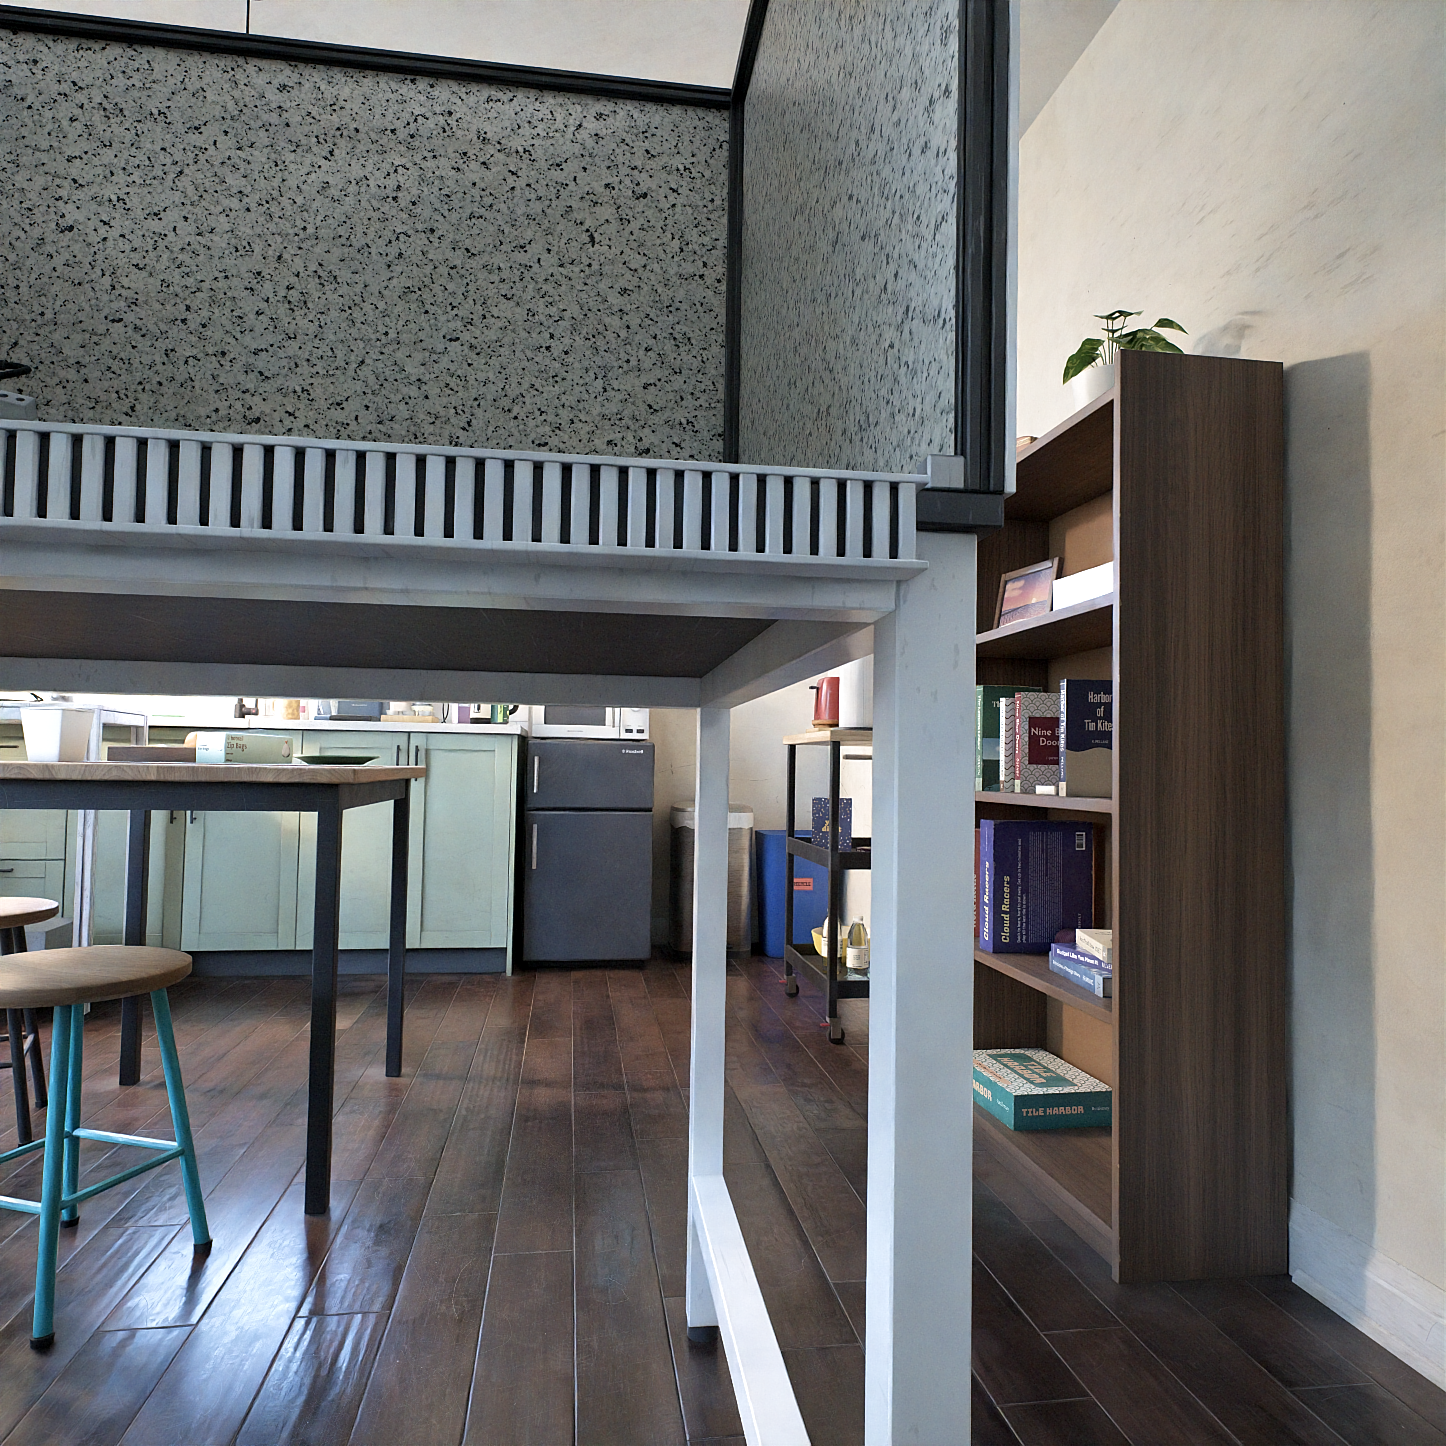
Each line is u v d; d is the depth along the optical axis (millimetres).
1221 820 1561
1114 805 1547
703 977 1355
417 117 1394
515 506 435
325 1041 1706
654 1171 1894
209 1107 2202
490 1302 1427
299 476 426
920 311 634
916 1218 489
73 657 1242
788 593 491
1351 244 1494
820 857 2905
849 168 824
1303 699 1567
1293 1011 1574
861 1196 1800
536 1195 1781
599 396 1415
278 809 1715
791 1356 1309
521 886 4223
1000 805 2329
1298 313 1600
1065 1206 1710
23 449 408
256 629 940
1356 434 1475
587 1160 1941
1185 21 1922
